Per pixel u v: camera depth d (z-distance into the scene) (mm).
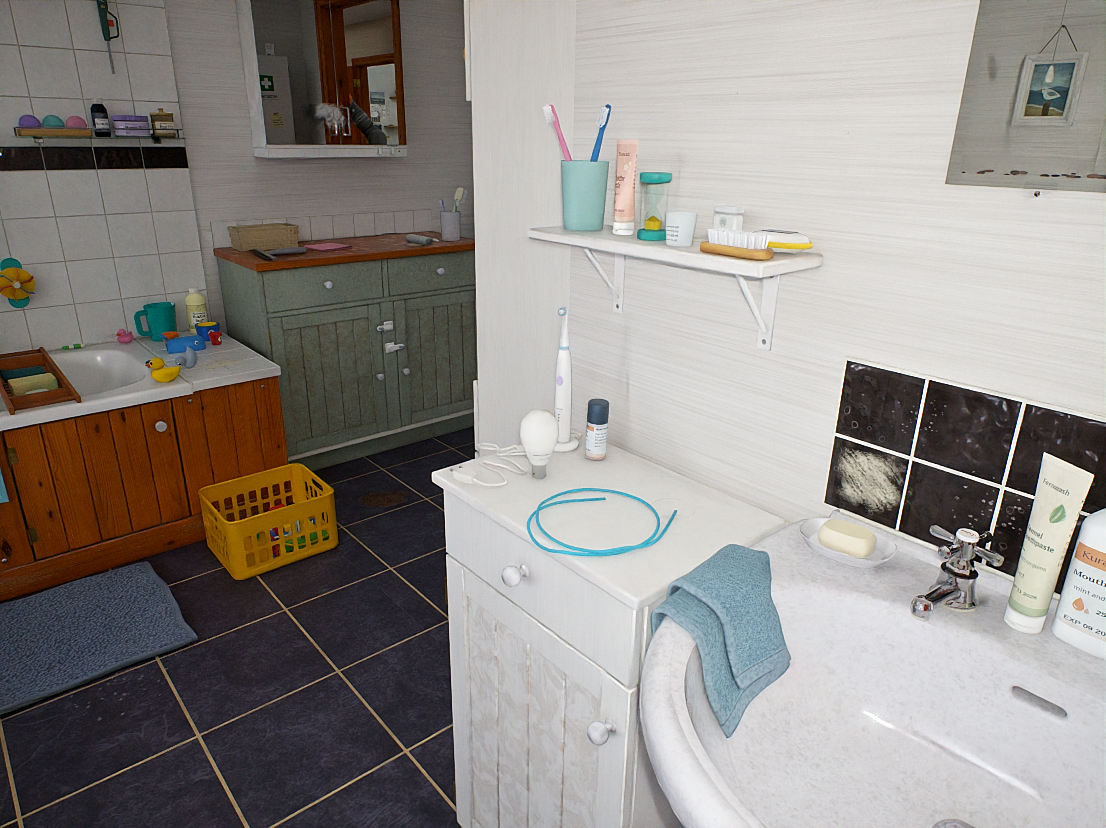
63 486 2175
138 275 2756
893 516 914
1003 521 816
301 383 2834
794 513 1034
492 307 1530
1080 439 743
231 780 1571
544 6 1230
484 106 1407
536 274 1398
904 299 854
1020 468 791
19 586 2169
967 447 828
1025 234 747
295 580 2275
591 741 933
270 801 1523
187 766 1604
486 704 1220
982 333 798
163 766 1604
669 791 626
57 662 1890
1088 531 711
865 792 755
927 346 846
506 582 1006
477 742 1277
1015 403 781
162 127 2593
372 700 1798
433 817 1492
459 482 1117
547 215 1338
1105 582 706
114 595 2163
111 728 1703
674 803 619
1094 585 714
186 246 2835
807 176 911
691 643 766
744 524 1007
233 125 2836
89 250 2633
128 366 2578
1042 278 744
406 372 3080
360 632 2042
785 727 812
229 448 2468
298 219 3087
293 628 2055
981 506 831
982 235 777
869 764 785
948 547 775
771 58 914
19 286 2482
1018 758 735
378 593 2216
